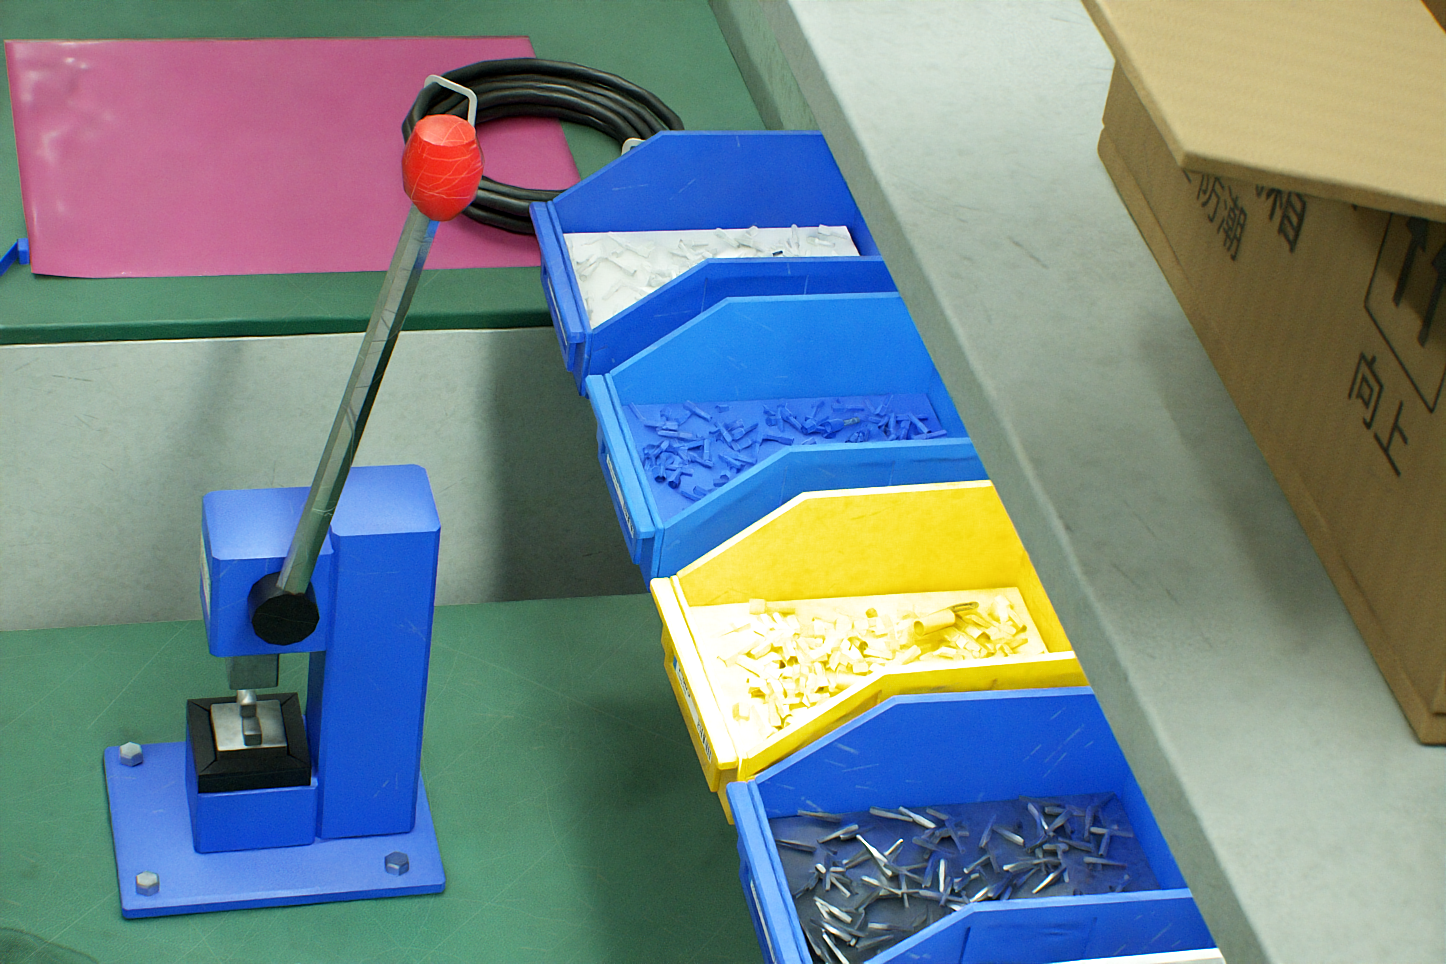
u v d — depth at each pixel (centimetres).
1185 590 58.1
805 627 121.2
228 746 143.3
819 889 109.7
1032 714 112.3
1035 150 70.3
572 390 163.9
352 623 139.3
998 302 65.1
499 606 164.3
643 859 150.5
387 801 146.6
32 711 153.5
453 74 172.5
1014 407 62.1
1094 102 72.4
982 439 62.9
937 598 123.6
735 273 132.4
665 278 139.2
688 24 186.1
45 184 163.6
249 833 145.5
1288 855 52.6
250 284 158.7
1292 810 53.5
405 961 143.3
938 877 110.7
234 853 146.0
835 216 144.4
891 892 109.5
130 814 147.2
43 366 155.2
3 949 140.8
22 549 161.8
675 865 150.4
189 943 142.5
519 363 162.0
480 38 181.6
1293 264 60.0
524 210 163.2
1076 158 70.3
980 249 66.7
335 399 160.6
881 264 133.7
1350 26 53.1
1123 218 68.4
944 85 72.2
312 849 146.8
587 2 186.7
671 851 151.2
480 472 165.8
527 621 163.6
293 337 157.7
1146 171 67.4
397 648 140.8
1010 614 122.9
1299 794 53.9
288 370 158.8
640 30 184.8
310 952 143.0
